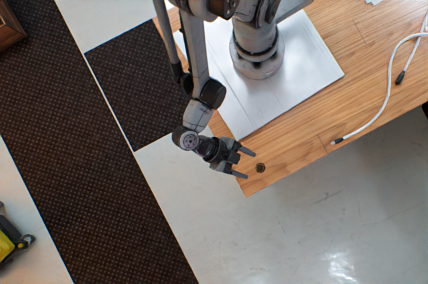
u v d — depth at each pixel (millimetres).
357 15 661
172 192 1579
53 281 1559
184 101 1597
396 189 1581
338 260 1565
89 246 1564
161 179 1582
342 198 1579
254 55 542
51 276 1560
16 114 1592
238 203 1577
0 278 1559
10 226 1512
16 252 1499
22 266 1562
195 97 441
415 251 1568
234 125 638
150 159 1586
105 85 1600
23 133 1588
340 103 652
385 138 1593
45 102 1596
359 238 1570
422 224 1574
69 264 1560
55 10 1617
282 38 600
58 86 1600
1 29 1490
